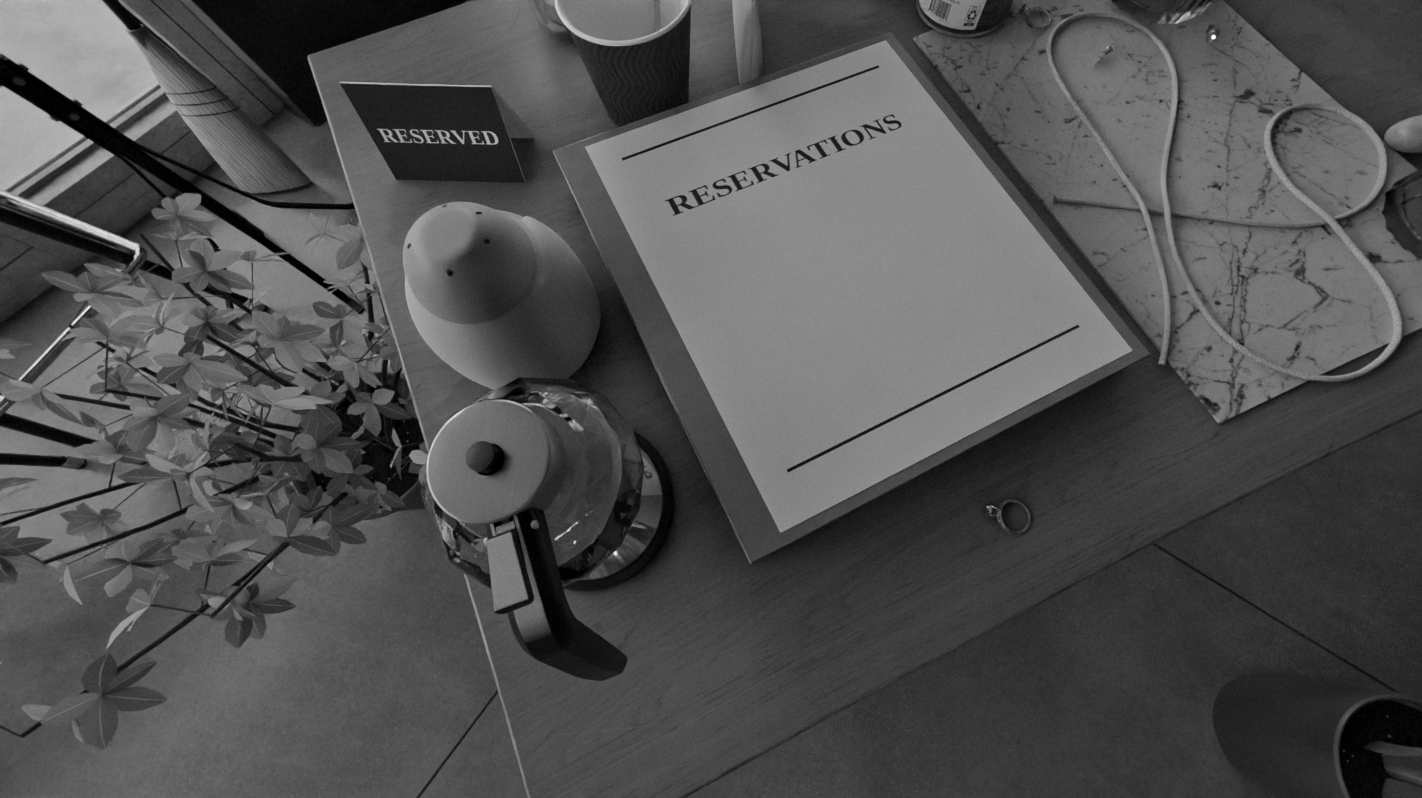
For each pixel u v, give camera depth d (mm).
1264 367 373
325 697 1154
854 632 330
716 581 342
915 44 475
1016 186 427
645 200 381
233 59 1508
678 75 408
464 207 290
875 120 411
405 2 1647
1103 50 455
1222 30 465
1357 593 1166
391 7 1627
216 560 762
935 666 1139
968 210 385
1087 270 402
